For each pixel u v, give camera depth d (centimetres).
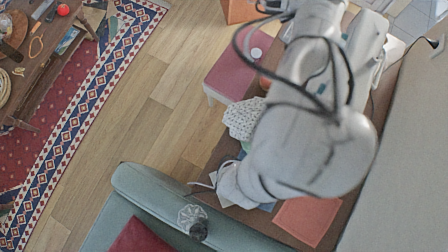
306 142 22.0
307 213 92.4
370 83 74.7
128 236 109.1
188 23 197.2
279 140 22.3
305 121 22.3
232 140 99.1
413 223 58.9
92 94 182.0
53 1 150.4
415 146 75.1
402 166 77.3
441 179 56.7
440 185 56.0
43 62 146.2
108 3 201.2
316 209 92.7
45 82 166.4
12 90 135.3
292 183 24.3
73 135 174.5
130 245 107.4
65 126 176.0
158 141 175.0
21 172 167.1
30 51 141.1
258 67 27.6
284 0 59.2
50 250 155.0
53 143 172.8
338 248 88.6
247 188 42.1
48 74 165.8
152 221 119.9
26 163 168.8
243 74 137.5
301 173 22.9
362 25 79.5
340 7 40.2
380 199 80.3
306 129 22.1
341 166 21.9
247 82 136.4
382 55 86.1
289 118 22.5
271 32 195.8
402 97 98.1
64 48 174.5
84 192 165.8
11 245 153.5
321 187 23.4
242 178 42.9
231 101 138.1
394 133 92.3
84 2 202.0
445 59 76.6
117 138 175.2
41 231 158.1
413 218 60.0
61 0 150.5
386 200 76.7
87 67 187.2
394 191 74.9
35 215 159.9
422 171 66.0
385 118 105.3
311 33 32.7
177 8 200.6
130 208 121.4
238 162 65.0
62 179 167.5
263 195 39.5
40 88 164.3
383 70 106.9
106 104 181.1
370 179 93.7
